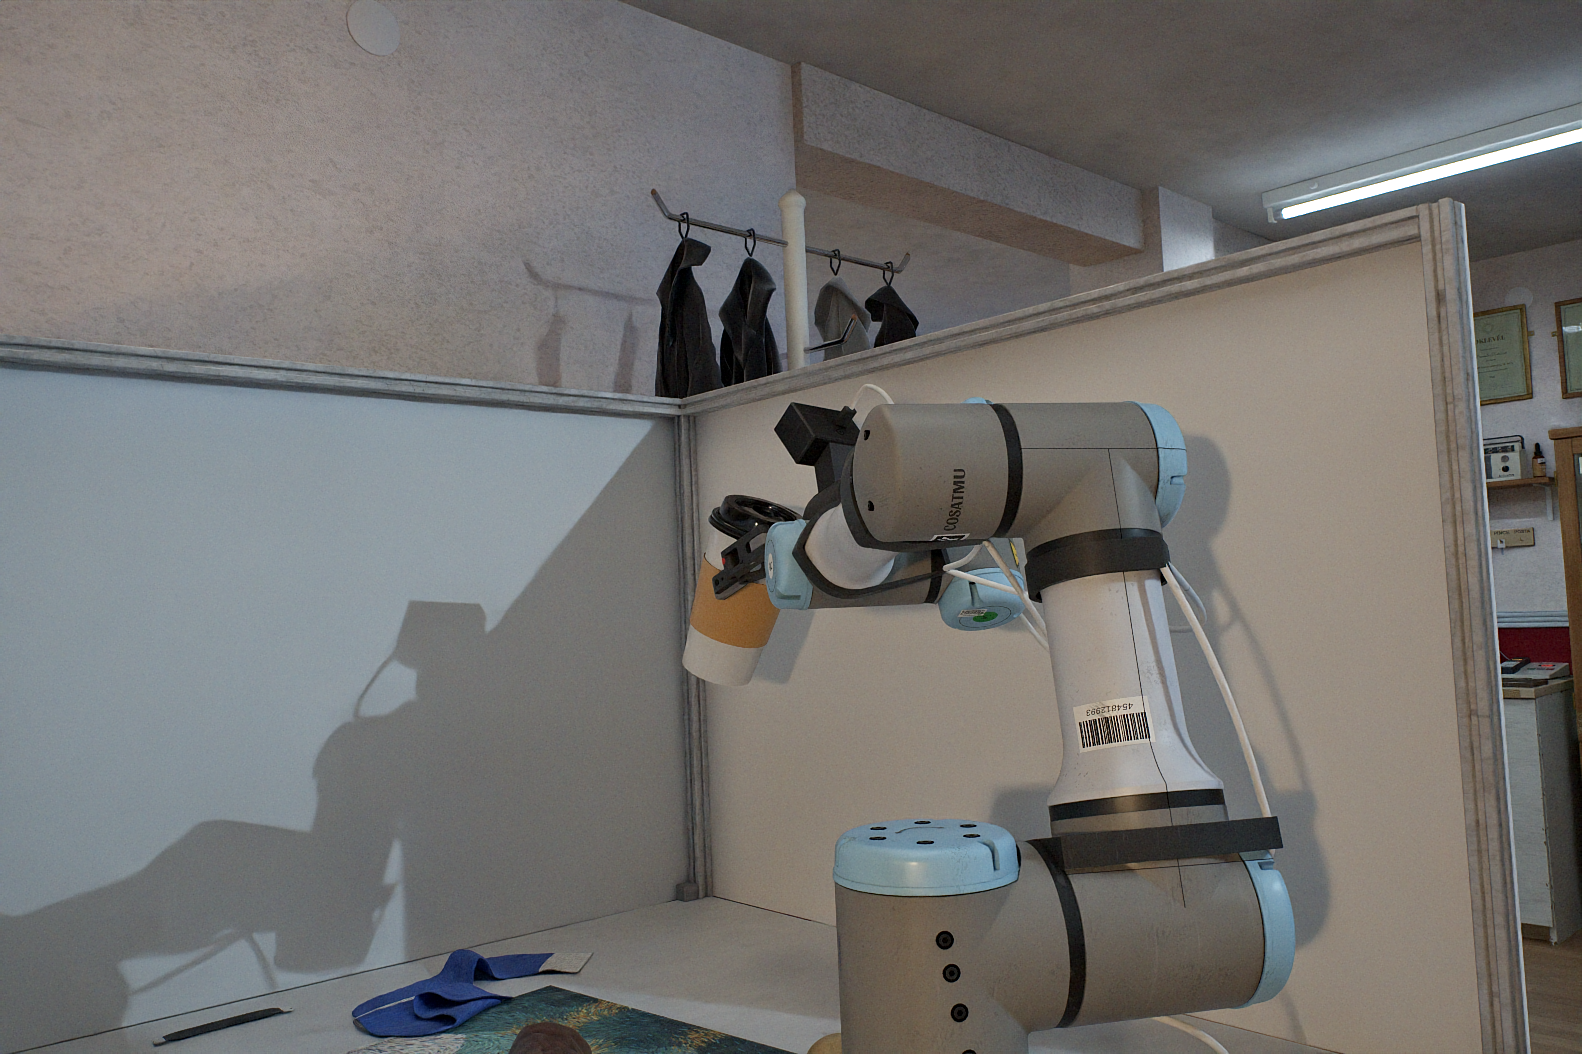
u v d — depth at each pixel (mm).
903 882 559
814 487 1297
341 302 1826
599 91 2184
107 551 1057
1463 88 2792
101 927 1032
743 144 2417
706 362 1813
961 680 1140
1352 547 866
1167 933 577
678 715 1434
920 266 4093
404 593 1228
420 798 1222
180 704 1085
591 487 1380
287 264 1775
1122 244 3324
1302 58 2596
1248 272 906
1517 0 2374
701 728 1431
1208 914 584
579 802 1339
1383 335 851
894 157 2686
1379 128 3017
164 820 1070
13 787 999
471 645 1270
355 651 1191
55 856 1015
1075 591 646
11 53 1552
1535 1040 2900
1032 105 2785
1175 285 952
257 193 1753
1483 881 784
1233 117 2907
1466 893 807
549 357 2070
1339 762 871
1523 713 3680
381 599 1212
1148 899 582
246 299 1731
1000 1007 562
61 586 1032
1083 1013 577
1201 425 956
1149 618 639
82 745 1033
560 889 1316
